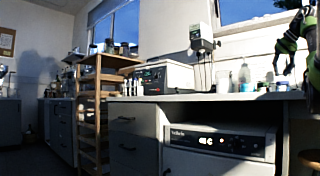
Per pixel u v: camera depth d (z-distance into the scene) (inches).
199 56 60.28
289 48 22.71
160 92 46.15
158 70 48.09
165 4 75.17
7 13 113.65
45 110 111.14
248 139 24.72
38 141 122.78
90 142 59.36
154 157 36.06
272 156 22.14
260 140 23.49
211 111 55.52
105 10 111.09
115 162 45.95
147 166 37.37
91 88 81.78
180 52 66.42
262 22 43.76
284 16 39.65
